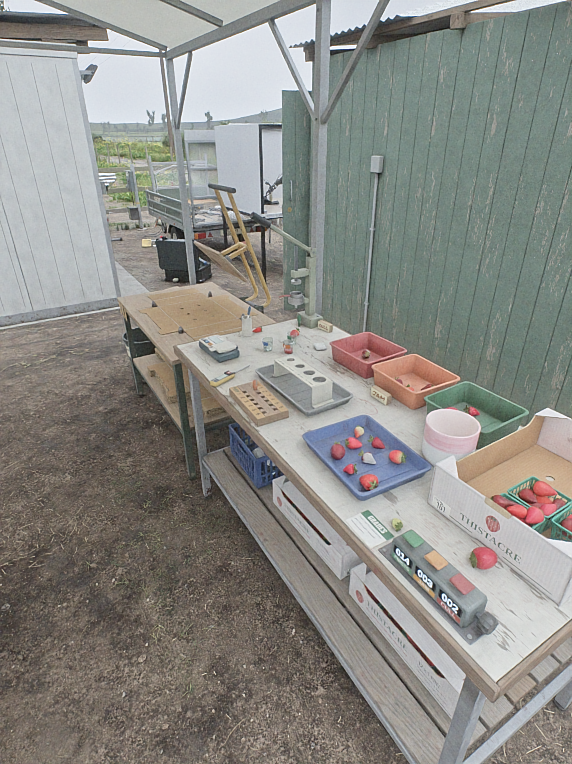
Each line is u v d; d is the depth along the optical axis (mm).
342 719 1478
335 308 4270
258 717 1485
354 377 1716
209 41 2588
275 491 1887
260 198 5114
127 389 3400
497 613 872
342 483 1198
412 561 921
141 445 2787
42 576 1964
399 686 1293
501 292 2747
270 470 2002
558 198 2335
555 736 1432
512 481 1193
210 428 2423
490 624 806
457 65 2628
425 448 1246
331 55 3481
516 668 783
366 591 1448
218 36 2487
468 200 2783
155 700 1532
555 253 2417
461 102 2663
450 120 2753
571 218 2306
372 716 1485
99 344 4133
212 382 1654
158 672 1612
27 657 1661
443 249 3037
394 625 1352
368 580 1466
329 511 1111
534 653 805
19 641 1714
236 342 2010
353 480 1203
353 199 3676
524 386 2773
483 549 952
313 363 1822
